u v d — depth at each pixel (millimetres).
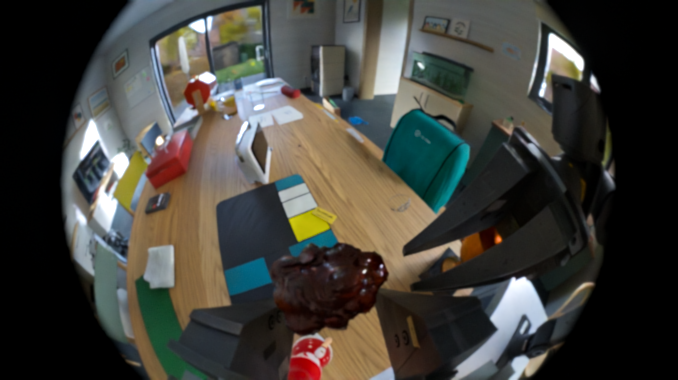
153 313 141
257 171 402
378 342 203
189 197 399
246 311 53
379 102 2953
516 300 187
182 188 421
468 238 180
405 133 541
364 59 2418
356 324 230
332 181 464
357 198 426
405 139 543
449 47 1173
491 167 70
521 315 149
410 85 1563
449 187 486
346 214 393
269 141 596
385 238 351
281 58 2628
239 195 415
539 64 431
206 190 423
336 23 2492
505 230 86
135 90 1161
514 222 76
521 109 804
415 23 1318
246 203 399
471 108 1305
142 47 740
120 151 1201
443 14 956
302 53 2744
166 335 120
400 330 56
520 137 63
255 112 796
